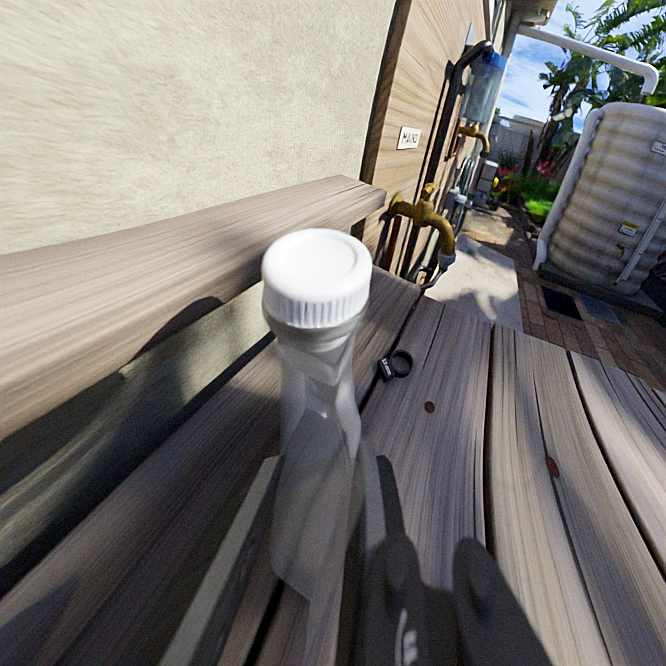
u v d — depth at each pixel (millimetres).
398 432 127
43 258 64
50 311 52
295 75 147
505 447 129
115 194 77
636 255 1476
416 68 296
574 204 1759
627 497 125
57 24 61
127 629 78
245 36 104
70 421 92
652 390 193
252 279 94
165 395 119
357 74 213
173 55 79
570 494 117
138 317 54
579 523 110
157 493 91
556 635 89
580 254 1666
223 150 117
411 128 350
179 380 123
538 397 166
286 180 174
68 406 90
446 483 108
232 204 126
